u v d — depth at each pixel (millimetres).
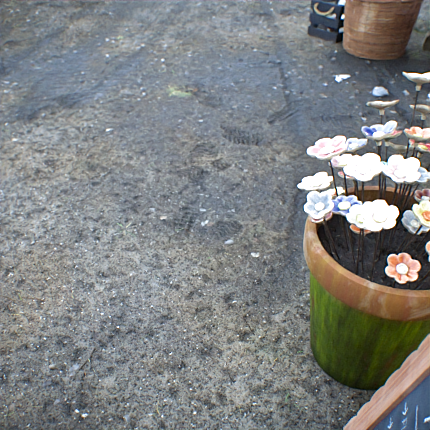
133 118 1943
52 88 2163
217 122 1917
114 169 1656
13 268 1288
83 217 1455
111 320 1153
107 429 946
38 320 1153
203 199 1524
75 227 1419
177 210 1481
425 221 695
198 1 3221
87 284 1243
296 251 1339
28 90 2146
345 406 983
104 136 1831
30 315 1165
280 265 1297
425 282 841
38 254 1330
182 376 1036
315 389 1013
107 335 1119
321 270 844
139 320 1153
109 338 1113
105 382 1025
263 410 976
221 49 2537
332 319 908
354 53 2458
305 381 1027
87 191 1557
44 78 2247
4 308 1182
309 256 879
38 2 3202
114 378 1033
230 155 1727
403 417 695
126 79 2239
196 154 1732
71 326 1139
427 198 845
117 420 960
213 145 1780
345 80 2231
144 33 2730
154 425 952
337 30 2578
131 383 1023
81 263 1302
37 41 2629
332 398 997
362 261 854
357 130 1868
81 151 1747
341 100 2070
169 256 1324
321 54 2483
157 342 1104
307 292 1222
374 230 653
